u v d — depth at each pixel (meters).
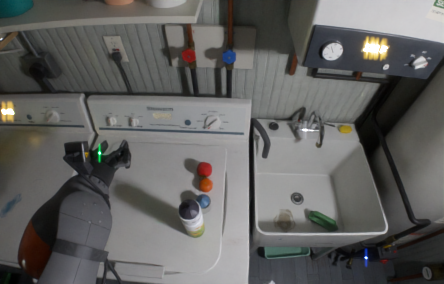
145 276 0.647
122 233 0.741
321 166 1.262
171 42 0.803
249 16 0.738
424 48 0.507
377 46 0.517
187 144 0.984
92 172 0.477
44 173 0.865
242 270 0.694
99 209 0.380
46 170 0.874
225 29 0.759
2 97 0.896
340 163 1.226
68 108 0.915
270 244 1.031
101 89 1.018
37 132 0.989
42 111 0.923
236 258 0.714
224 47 0.817
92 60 0.887
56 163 0.895
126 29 0.779
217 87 1.000
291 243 0.997
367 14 0.462
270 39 0.805
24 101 0.896
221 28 0.757
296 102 1.057
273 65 0.896
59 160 0.904
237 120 0.927
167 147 0.952
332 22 0.485
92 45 0.829
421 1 0.422
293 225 1.150
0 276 1.366
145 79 0.970
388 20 0.467
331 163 1.237
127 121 0.937
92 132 0.998
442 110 0.652
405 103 1.023
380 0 0.434
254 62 0.888
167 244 0.727
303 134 1.098
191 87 1.003
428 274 1.074
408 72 0.571
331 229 1.105
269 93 1.019
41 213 0.342
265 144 1.004
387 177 0.937
